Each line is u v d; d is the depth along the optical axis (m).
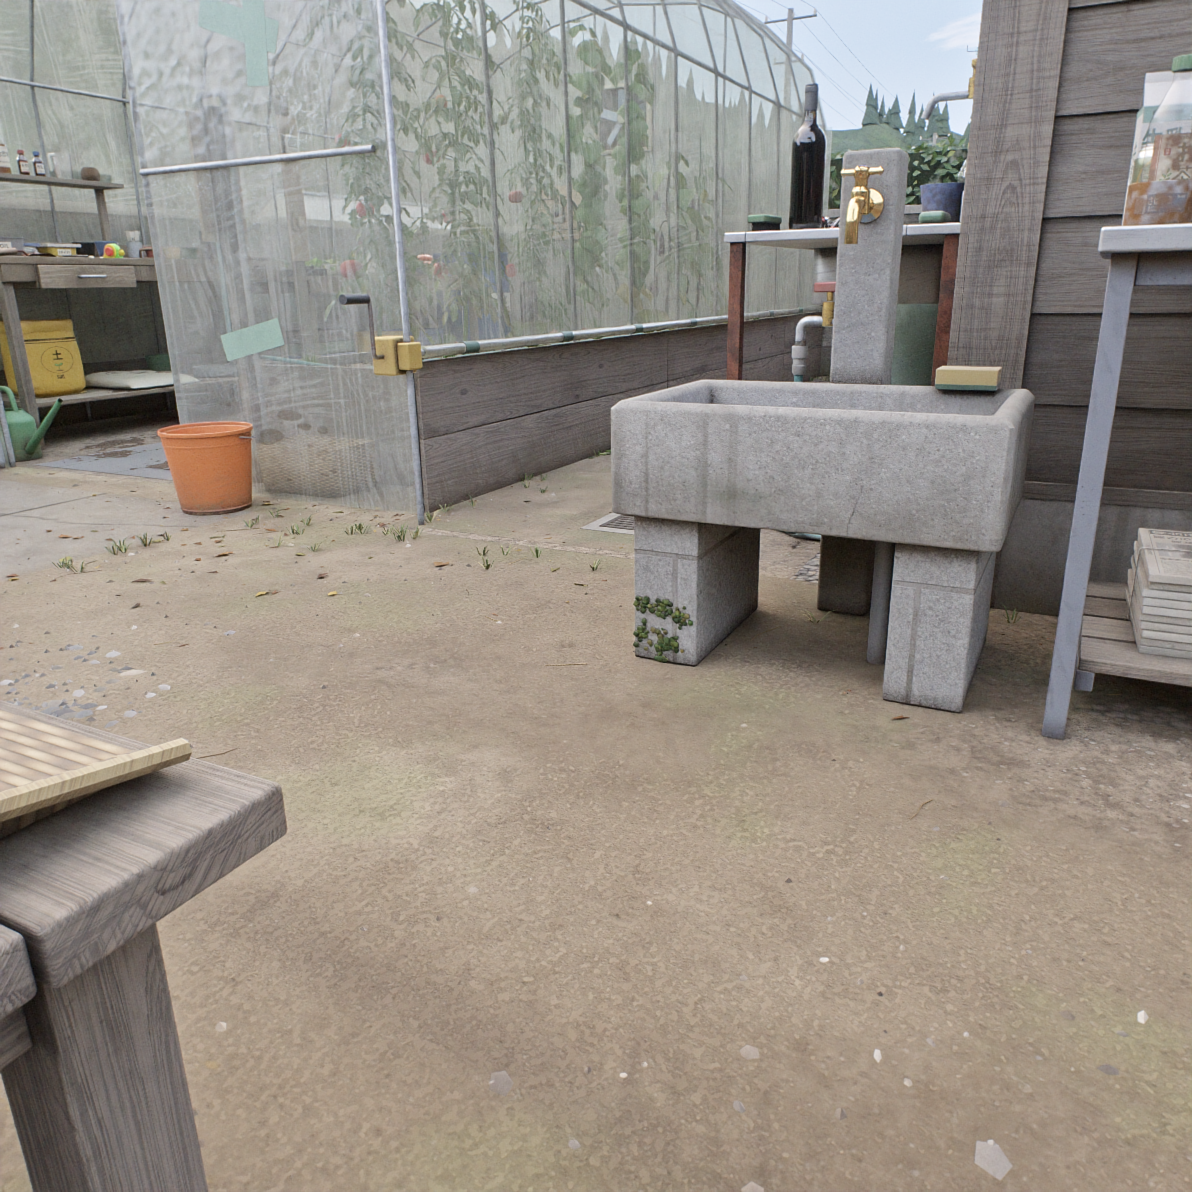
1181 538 1.504
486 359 2.969
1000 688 1.540
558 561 2.296
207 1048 0.837
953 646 1.424
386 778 1.293
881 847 1.115
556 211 7.096
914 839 1.129
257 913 1.017
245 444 2.847
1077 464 1.775
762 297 6.713
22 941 0.298
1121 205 1.627
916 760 1.315
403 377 3.079
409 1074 0.805
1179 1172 0.704
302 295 5.226
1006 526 1.372
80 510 2.933
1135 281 1.169
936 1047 0.823
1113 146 1.612
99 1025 0.371
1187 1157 0.716
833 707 1.483
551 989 0.899
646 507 1.565
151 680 1.635
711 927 0.982
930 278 2.483
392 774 1.303
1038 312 1.731
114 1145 0.385
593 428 3.673
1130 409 1.713
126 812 0.367
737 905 1.016
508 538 2.515
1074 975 0.905
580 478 3.278
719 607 1.718
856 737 1.384
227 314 3.177
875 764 1.306
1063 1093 0.774
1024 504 1.830
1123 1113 0.755
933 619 1.426
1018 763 1.302
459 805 1.222
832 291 1.996
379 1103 0.777
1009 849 1.106
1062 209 1.668
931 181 6.250
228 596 2.078
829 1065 0.806
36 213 4.674
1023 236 1.701
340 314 6.498
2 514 2.899
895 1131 0.743
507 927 0.988
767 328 5.420
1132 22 1.553
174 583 2.178
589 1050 0.827
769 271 6.638
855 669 1.626
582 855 1.110
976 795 1.223
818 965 0.924
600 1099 0.777
